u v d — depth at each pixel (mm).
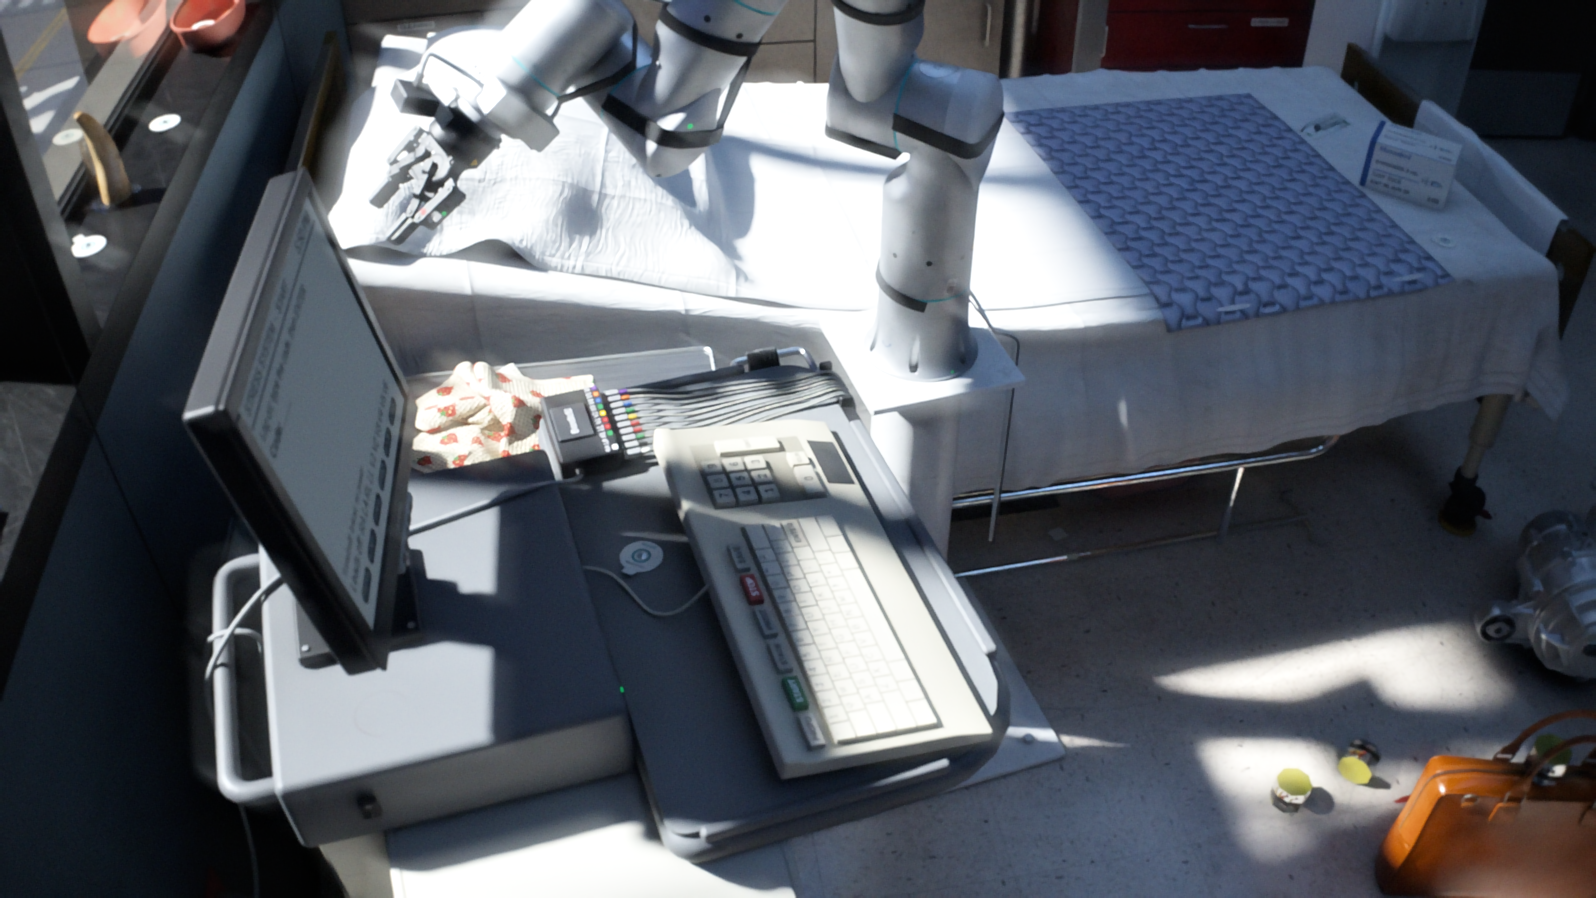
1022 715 2304
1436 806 1863
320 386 1043
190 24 2046
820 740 1126
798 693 1165
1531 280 2257
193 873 1463
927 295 1723
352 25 2881
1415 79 3134
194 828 1493
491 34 2221
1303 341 2202
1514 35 3922
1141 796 2186
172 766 1454
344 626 991
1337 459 2872
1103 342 2117
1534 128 4168
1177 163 2481
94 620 1287
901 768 1164
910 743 1148
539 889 1108
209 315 1790
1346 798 2177
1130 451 2195
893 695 1180
